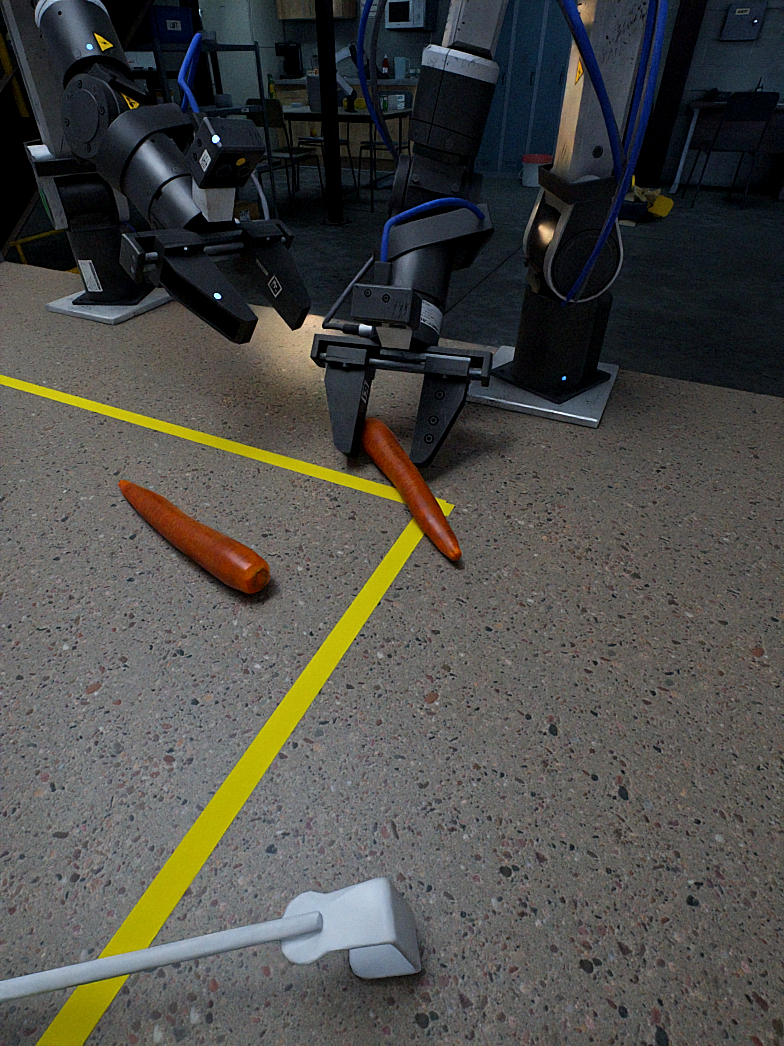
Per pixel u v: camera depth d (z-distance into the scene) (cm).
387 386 58.2
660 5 31.2
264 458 47.9
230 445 49.5
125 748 27.8
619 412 53.5
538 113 593.7
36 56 58.0
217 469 46.7
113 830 24.8
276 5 656.9
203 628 33.6
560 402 52.8
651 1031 19.5
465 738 28.0
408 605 34.9
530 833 24.6
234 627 33.7
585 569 37.2
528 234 51.3
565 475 45.5
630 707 29.3
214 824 25.0
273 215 507.3
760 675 30.7
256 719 28.9
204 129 37.3
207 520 41.5
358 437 46.5
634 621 33.7
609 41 38.3
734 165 582.1
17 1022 19.9
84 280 74.4
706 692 29.9
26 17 55.7
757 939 21.5
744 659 31.5
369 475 45.8
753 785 26.1
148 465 47.2
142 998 20.4
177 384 59.0
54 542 39.8
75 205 68.2
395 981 20.7
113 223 73.4
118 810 25.5
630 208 467.4
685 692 29.9
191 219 42.4
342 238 439.9
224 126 37.7
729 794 25.8
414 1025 19.7
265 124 416.0
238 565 34.0
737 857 23.8
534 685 30.3
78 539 40.0
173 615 34.4
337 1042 19.4
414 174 42.6
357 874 23.4
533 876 23.3
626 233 443.5
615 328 289.3
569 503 42.7
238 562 34.1
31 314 75.9
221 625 33.8
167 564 37.9
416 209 38.1
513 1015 19.9
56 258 403.0
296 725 28.7
